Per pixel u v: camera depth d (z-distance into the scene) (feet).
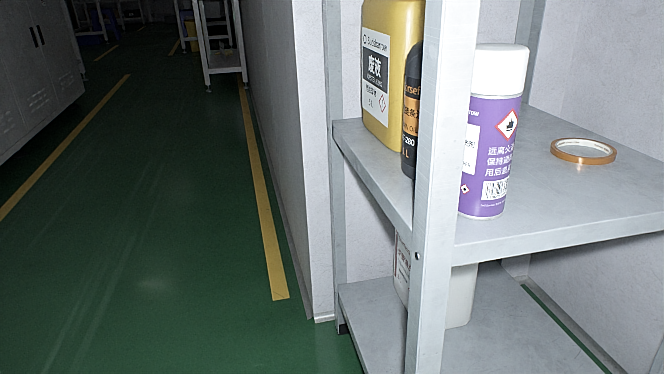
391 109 2.329
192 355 3.608
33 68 8.281
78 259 4.908
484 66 1.505
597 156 2.278
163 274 4.603
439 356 1.829
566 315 3.795
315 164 3.279
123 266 4.757
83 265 4.802
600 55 3.098
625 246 3.102
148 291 4.363
